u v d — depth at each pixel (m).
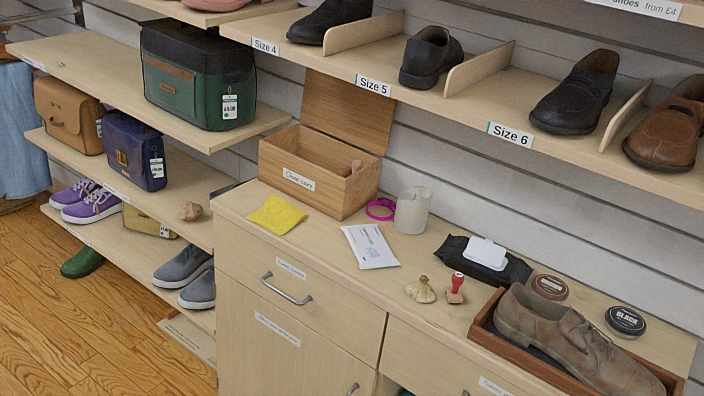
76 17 2.004
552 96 0.883
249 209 1.330
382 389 1.278
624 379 0.929
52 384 1.801
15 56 1.925
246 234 1.314
